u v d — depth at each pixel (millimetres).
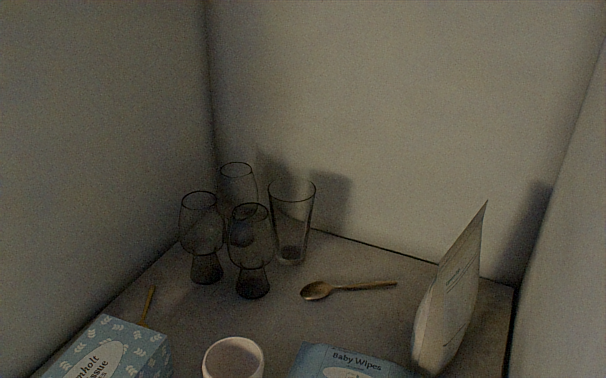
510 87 809
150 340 739
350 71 915
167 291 950
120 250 927
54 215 765
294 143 1045
